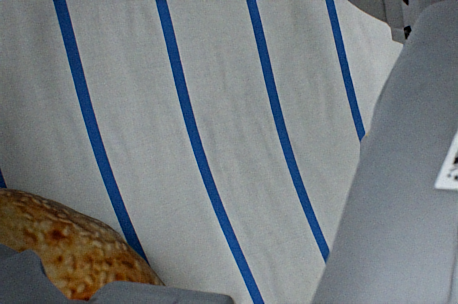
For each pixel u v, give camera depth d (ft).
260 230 0.941
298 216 0.966
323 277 0.330
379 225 0.318
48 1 0.867
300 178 0.975
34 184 0.832
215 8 0.957
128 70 0.896
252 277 0.928
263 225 0.944
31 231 0.718
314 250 0.970
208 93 0.936
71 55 0.869
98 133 0.871
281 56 0.988
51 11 0.866
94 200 0.858
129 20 0.905
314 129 0.994
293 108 0.985
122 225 0.868
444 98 0.351
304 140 0.986
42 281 0.446
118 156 0.877
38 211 0.735
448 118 0.340
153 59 0.911
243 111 0.954
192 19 0.941
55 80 0.858
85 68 0.874
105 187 0.866
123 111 0.887
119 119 0.883
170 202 0.896
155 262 0.879
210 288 0.903
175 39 0.927
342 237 0.330
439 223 0.307
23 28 0.850
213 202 0.920
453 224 0.305
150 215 0.884
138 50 0.904
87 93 0.871
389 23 0.642
